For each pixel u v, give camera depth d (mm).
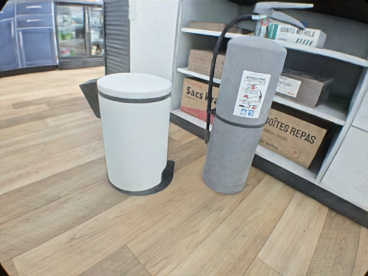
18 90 1682
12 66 2001
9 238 518
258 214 756
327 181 747
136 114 607
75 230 600
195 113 1237
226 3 1260
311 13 1082
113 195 757
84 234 593
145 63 1338
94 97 674
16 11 1764
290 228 705
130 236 614
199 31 1003
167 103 675
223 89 680
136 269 523
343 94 1100
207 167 849
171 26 1081
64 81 2056
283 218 747
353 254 603
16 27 1852
